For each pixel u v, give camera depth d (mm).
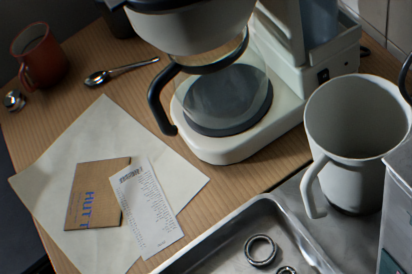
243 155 636
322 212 570
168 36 433
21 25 730
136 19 421
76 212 608
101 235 601
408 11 650
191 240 604
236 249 600
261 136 630
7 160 1406
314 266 594
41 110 685
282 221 610
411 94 710
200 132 619
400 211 377
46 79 681
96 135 664
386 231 434
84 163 640
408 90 709
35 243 1289
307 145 665
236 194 632
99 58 730
